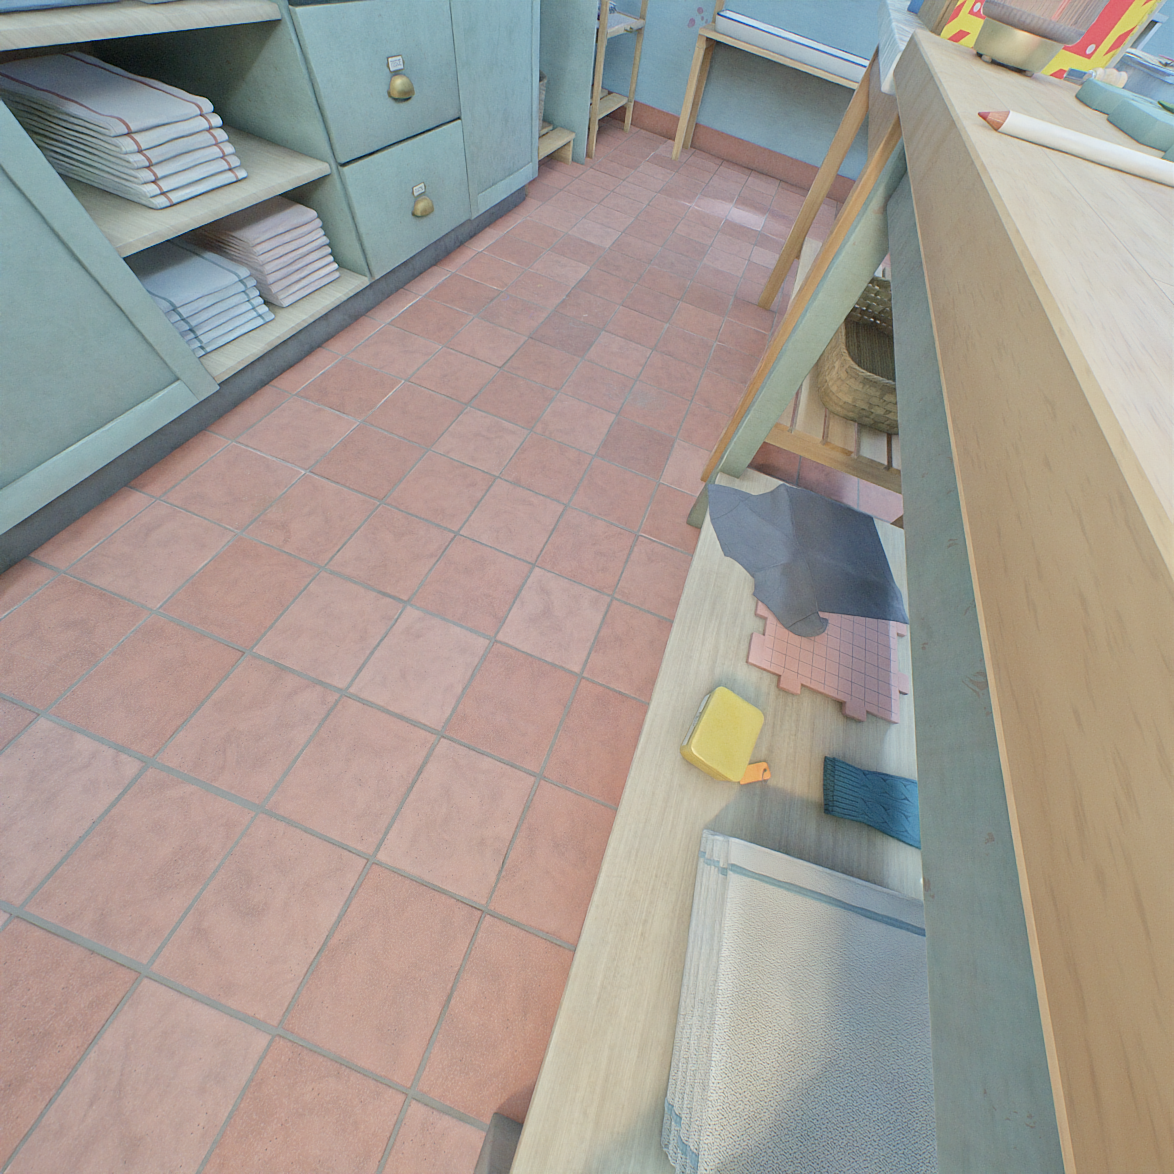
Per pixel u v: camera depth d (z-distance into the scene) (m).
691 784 0.603
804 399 1.058
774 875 0.464
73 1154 0.487
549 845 0.716
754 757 0.638
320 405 1.117
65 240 0.658
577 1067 0.443
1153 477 0.069
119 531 0.855
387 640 0.839
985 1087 0.103
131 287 0.750
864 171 0.627
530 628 0.905
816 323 0.641
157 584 0.816
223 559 0.864
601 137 2.567
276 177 0.943
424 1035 0.581
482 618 0.898
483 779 0.747
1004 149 0.188
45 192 0.622
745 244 2.135
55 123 0.732
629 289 1.705
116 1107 0.508
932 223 0.196
